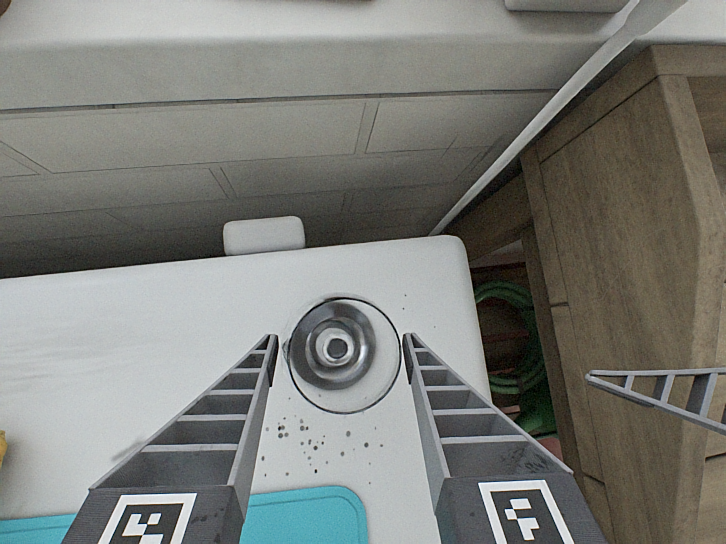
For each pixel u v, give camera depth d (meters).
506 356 0.895
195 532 0.082
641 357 0.206
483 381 0.256
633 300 0.207
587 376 0.136
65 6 0.157
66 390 0.217
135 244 0.446
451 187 0.396
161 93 0.193
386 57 0.189
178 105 0.203
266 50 0.174
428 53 0.190
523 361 0.871
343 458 0.233
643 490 0.213
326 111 0.228
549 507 0.090
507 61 0.204
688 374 0.123
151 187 0.299
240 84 0.194
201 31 0.164
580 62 0.213
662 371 0.126
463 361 0.254
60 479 0.210
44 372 0.217
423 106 0.236
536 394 0.831
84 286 0.228
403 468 0.238
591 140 0.224
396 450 0.239
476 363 0.256
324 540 0.222
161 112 0.206
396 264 0.258
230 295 0.239
